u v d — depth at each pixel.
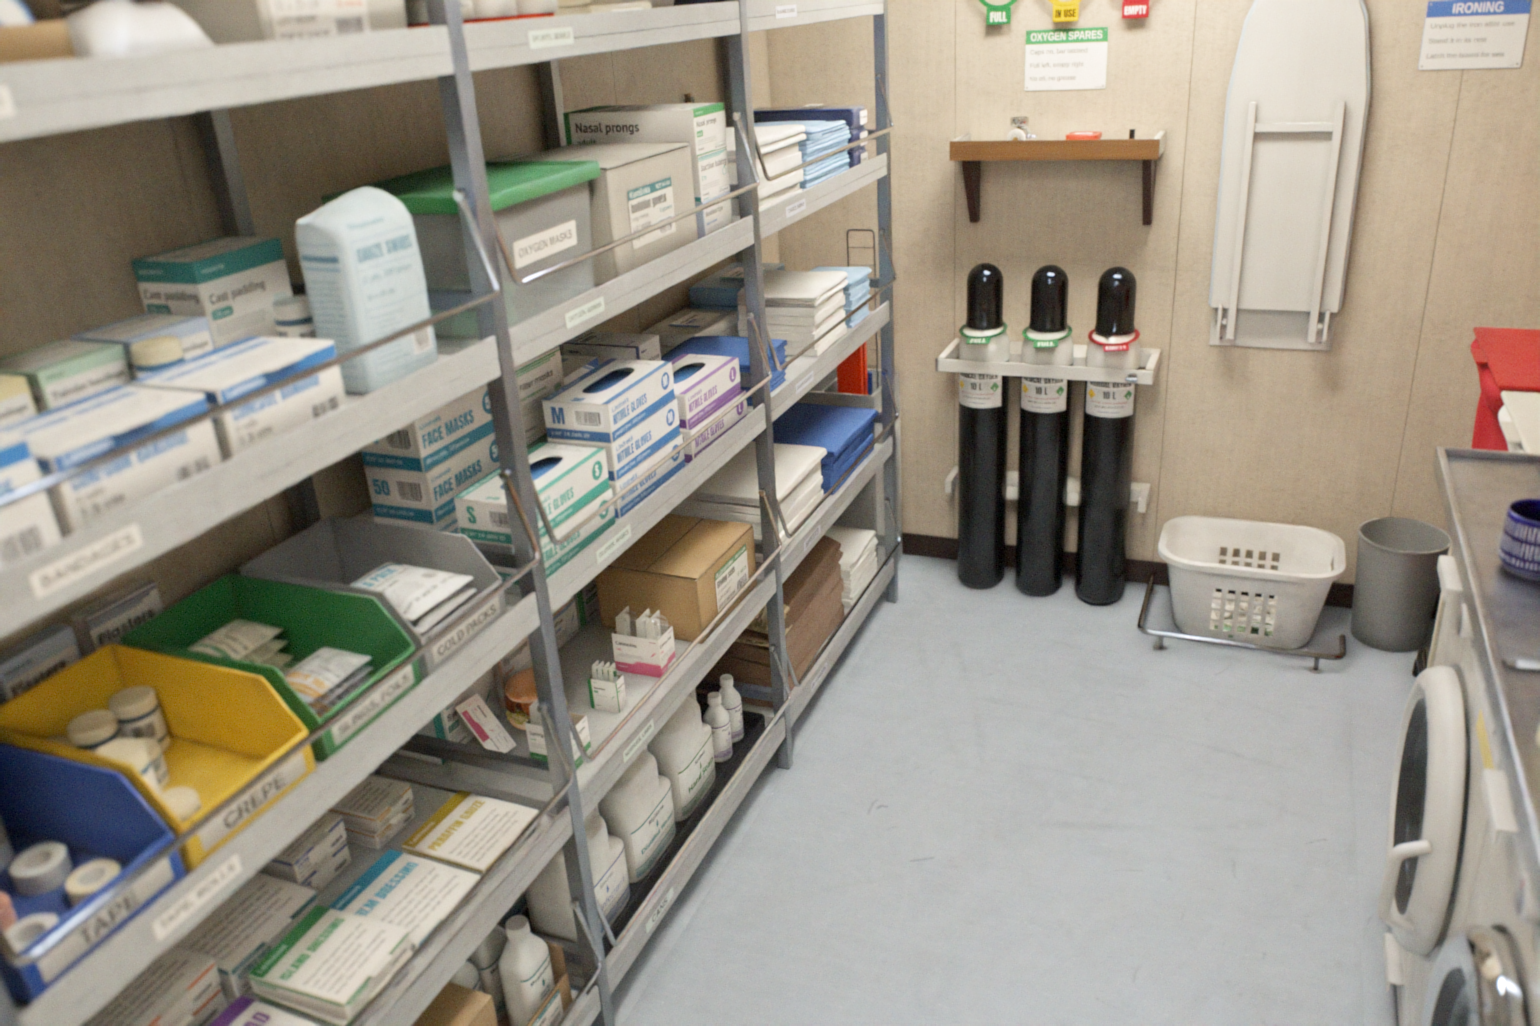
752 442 2.936
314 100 1.809
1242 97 2.878
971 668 3.148
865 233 3.432
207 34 1.224
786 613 2.793
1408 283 2.934
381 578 1.645
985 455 3.360
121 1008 1.467
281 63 1.178
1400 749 2.025
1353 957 2.159
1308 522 3.264
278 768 1.244
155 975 1.515
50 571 1.005
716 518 2.671
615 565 2.375
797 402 3.427
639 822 2.242
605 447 1.956
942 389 3.531
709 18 2.018
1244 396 3.198
